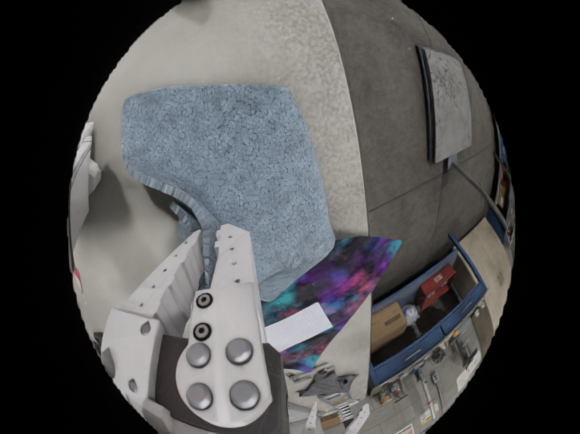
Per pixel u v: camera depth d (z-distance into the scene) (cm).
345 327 31.4
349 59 87.2
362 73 92.4
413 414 135.4
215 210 13.0
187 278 8.9
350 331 32.9
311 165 13.3
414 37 78.3
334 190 17.1
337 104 13.3
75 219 6.1
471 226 209.5
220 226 11.1
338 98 13.1
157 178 11.0
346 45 82.5
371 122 109.3
